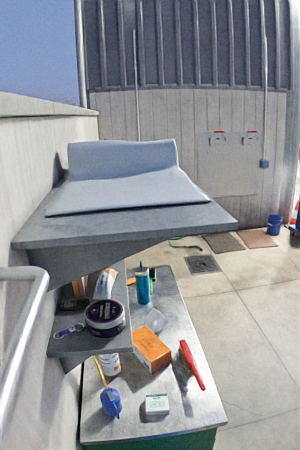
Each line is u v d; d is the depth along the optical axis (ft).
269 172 13.650
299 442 4.387
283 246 12.619
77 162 3.448
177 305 4.774
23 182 2.181
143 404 2.967
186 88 11.649
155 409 2.806
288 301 8.855
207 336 7.725
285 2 10.526
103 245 2.185
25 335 1.035
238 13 10.588
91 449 2.689
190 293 9.770
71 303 2.836
